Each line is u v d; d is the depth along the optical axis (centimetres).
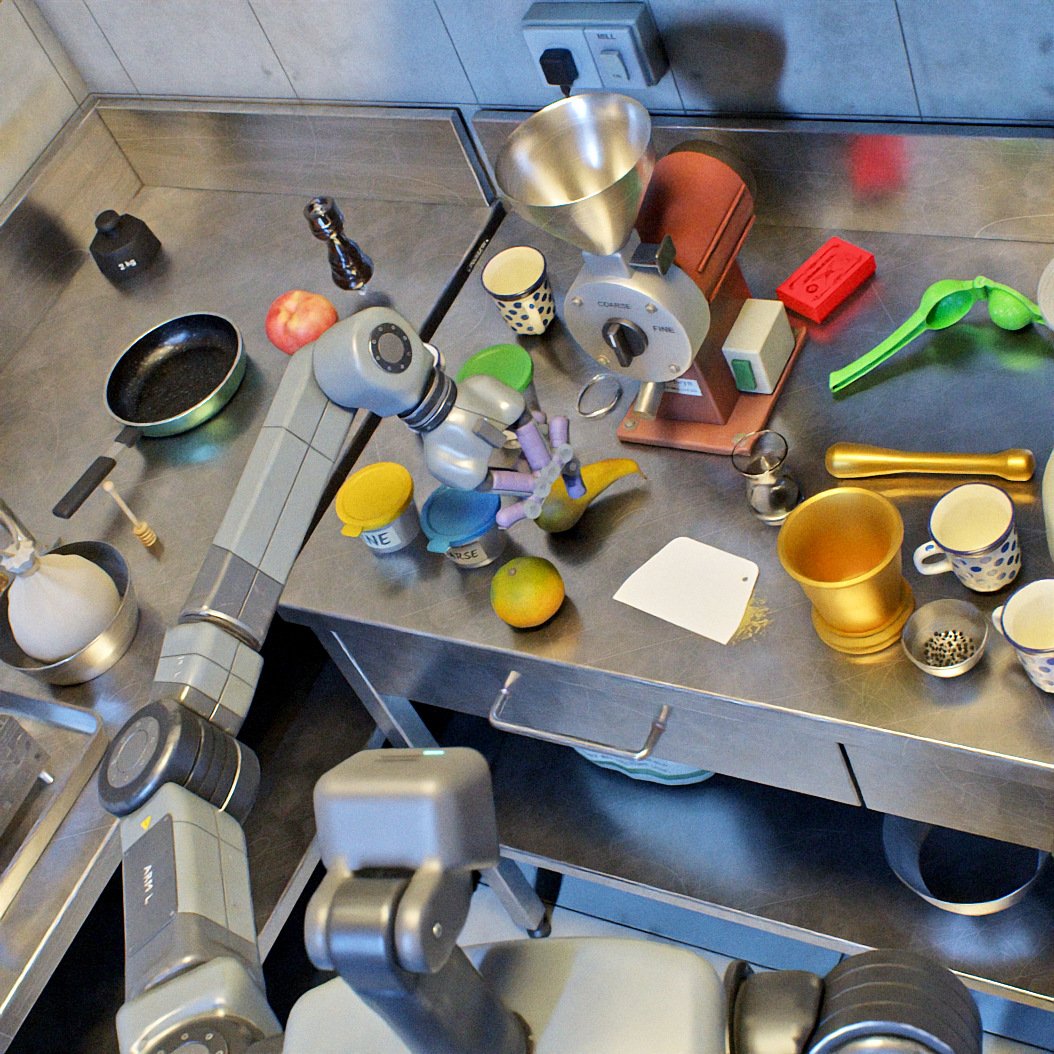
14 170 262.2
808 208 220.3
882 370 204.1
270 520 165.9
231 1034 124.8
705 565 194.7
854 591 173.2
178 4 247.1
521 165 183.5
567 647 194.5
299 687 252.6
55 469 243.6
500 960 115.5
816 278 212.7
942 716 173.6
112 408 242.2
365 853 101.1
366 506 209.4
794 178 217.4
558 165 185.3
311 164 257.0
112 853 200.6
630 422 209.6
